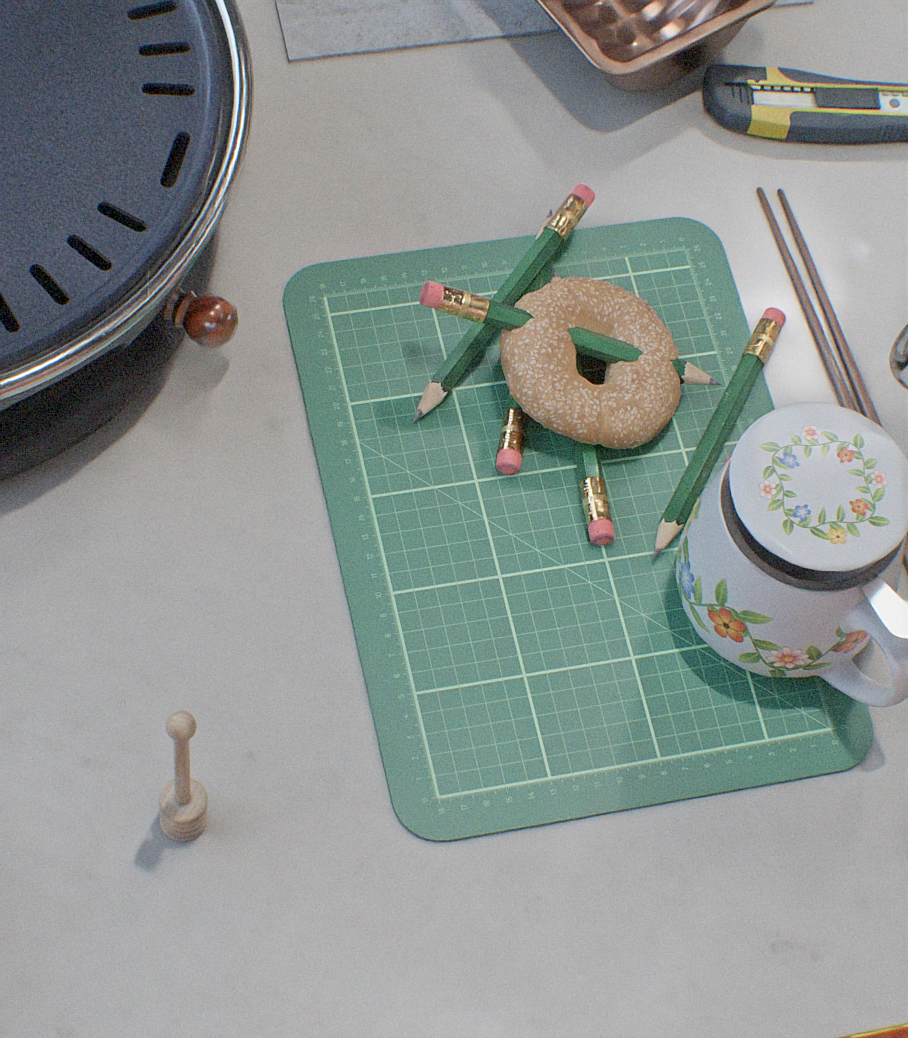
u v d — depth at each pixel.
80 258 1.085
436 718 1.112
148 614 1.125
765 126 1.270
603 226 1.244
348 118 1.264
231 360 1.191
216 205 1.101
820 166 1.277
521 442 1.169
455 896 1.076
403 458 1.172
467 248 1.230
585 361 1.206
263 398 1.183
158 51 1.180
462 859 1.084
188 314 1.148
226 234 1.224
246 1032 1.040
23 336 1.061
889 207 1.268
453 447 1.177
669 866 1.091
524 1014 1.054
